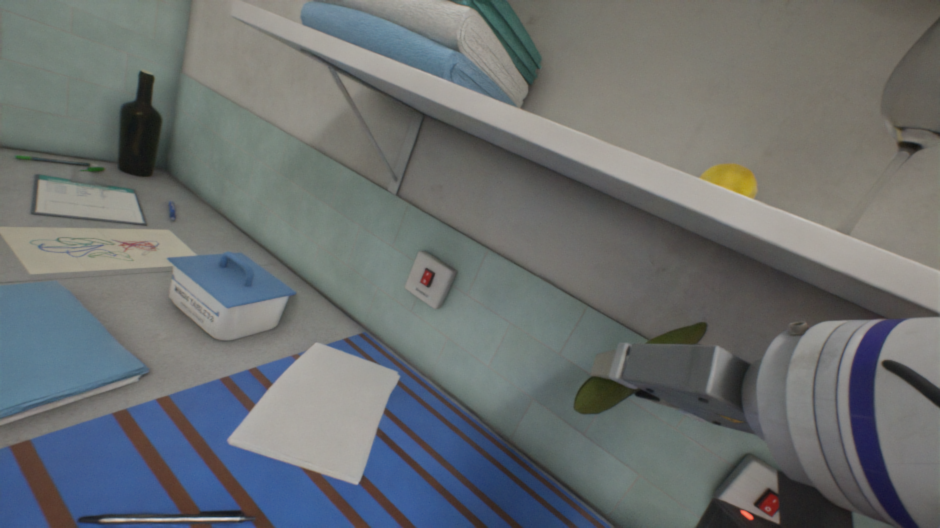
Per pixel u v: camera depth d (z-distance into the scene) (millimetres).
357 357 662
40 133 867
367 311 780
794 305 455
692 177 254
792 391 178
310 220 834
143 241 729
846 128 417
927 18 381
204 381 499
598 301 564
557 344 594
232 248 851
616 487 573
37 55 807
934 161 389
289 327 679
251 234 941
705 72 473
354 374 617
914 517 144
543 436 622
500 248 631
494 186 624
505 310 631
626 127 521
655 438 539
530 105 582
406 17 390
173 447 405
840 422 159
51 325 452
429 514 460
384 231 737
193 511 359
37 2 772
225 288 573
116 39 891
